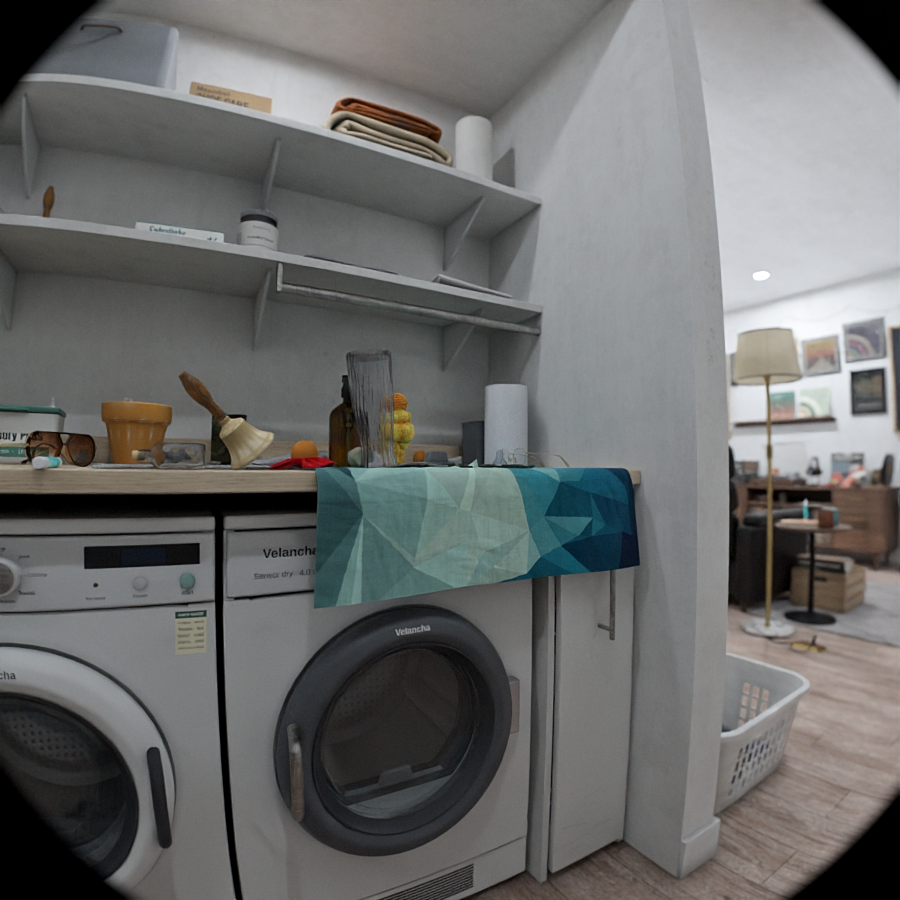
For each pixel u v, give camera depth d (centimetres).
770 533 259.6
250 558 74.6
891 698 164.7
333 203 145.6
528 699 100.3
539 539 95.0
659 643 106.0
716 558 102.5
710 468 102.4
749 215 337.7
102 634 64.1
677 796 98.1
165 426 101.5
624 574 109.1
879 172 263.3
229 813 78.4
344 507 75.9
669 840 98.4
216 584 89.7
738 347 267.9
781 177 285.6
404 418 95.8
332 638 81.1
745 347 261.3
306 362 140.0
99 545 64.4
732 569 301.0
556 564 96.5
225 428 72.8
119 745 60.3
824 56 181.5
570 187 136.2
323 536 74.3
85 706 58.4
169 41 97.9
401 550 80.6
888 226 328.8
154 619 67.7
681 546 102.5
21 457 85.7
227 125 108.0
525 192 155.0
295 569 77.9
